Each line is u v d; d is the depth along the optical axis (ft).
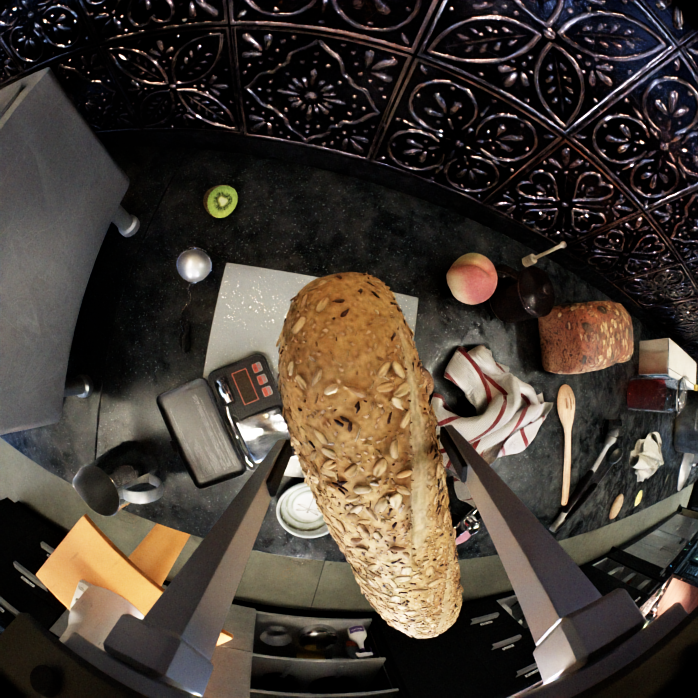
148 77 0.742
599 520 1.624
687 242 0.761
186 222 1.287
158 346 1.222
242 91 0.915
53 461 1.036
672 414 1.999
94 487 0.882
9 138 0.267
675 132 0.347
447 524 0.359
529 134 0.821
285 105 1.001
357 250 1.418
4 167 0.302
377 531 0.315
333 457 0.310
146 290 1.229
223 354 1.273
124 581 0.931
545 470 1.520
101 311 1.176
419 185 1.398
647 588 2.709
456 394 1.443
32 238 0.526
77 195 0.667
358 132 1.124
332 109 1.001
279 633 3.301
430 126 0.976
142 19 0.415
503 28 0.412
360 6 0.471
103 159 0.715
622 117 0.477
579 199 1.029
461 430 1.251
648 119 0.398
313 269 1.373
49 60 0.383
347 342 0.301
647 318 1.772
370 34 0.590
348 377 0.296
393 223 1.465
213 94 0.926
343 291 0.326
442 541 0.348
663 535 4.699
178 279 1.262
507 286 1.359
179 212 1.283
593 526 1.606
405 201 1.491
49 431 1.051
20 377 0.579
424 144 1.102
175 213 1.279
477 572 4.408
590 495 1.509
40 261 0.595
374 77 0.791
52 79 0.282
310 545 1.255
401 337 0.335
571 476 1.565
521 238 1.568
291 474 1.276
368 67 0.746
